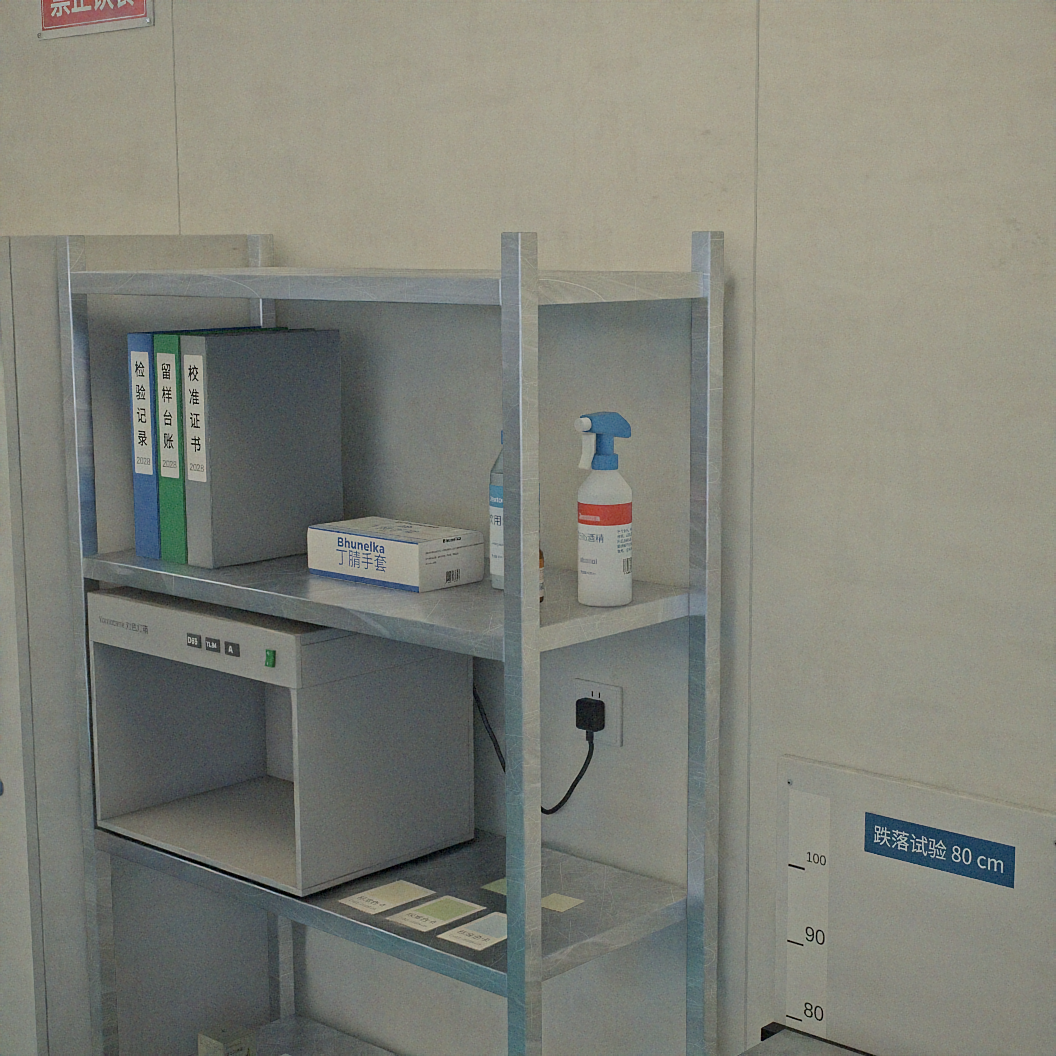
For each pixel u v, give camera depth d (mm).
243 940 3059
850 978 2324
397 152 2721
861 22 2183
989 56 2080
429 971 2884
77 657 2708
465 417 2692
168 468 2600
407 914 2376
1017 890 2152
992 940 2182
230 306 2911
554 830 2670
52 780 2756
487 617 2229
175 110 3052
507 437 2084
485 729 2739
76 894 2808
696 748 2393
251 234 2863
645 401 2466
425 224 2700
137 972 2906
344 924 2373
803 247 2273
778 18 2258
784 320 2304
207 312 2880
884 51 2167
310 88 2830
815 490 2303
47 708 2737
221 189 2999
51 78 3274
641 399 2470
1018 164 2072
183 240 2833
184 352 2545
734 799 2444
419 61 2670
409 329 2748
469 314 2662
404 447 2784
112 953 2781
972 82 2097
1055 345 2067
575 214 2509
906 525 2222
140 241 2776
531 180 2554
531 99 2537
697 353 2318
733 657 2418
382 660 2490
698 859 2413
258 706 2916
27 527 2682
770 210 2299
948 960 2225
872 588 2264
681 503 2446
